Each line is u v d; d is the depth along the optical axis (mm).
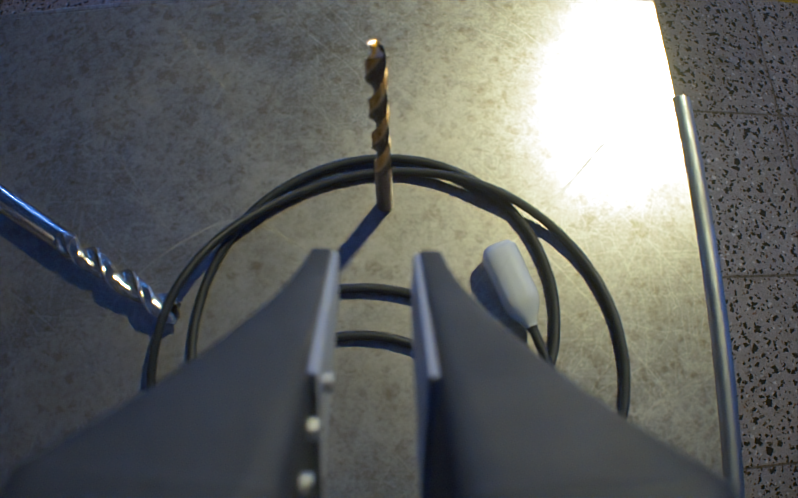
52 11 311
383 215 271
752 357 1010
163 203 274
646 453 64
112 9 310
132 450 61
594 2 308
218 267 264
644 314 256
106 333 254
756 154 1136
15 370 249
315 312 95
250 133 284
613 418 70
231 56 298
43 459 58
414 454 239
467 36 301
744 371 1002
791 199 1105
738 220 1092
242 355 81
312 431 79
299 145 282
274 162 279
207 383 74
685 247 265
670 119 286
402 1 308
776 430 968
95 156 282
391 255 265
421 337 95
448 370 80
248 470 60
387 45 299
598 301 258
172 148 282
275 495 58
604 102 289
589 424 69
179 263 264
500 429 68
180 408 69
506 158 279
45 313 257
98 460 59
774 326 1027
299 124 286
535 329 246
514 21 304
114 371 249
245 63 297
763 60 1208
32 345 253
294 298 99
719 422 240
